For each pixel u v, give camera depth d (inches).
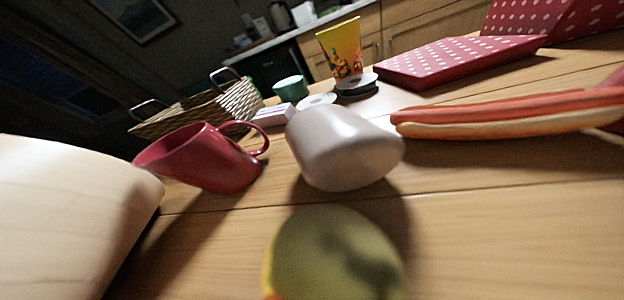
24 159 4.30
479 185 4.22
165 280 5.18
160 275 5.39
